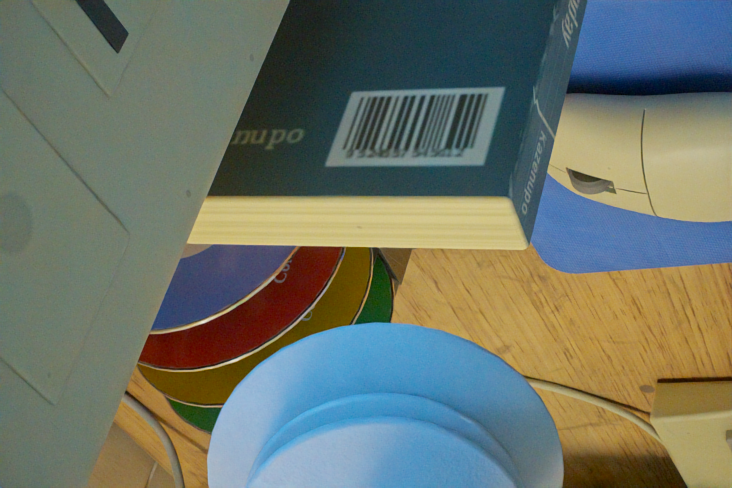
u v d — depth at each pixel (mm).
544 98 328
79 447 245
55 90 245
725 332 641
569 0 348
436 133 324
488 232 316
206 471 961
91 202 251
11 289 231
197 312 520
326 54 356
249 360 571
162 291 270
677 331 652
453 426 154
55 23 245
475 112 325
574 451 784
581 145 506
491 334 701
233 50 295
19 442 232
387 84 341
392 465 148
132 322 261
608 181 515
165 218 271
